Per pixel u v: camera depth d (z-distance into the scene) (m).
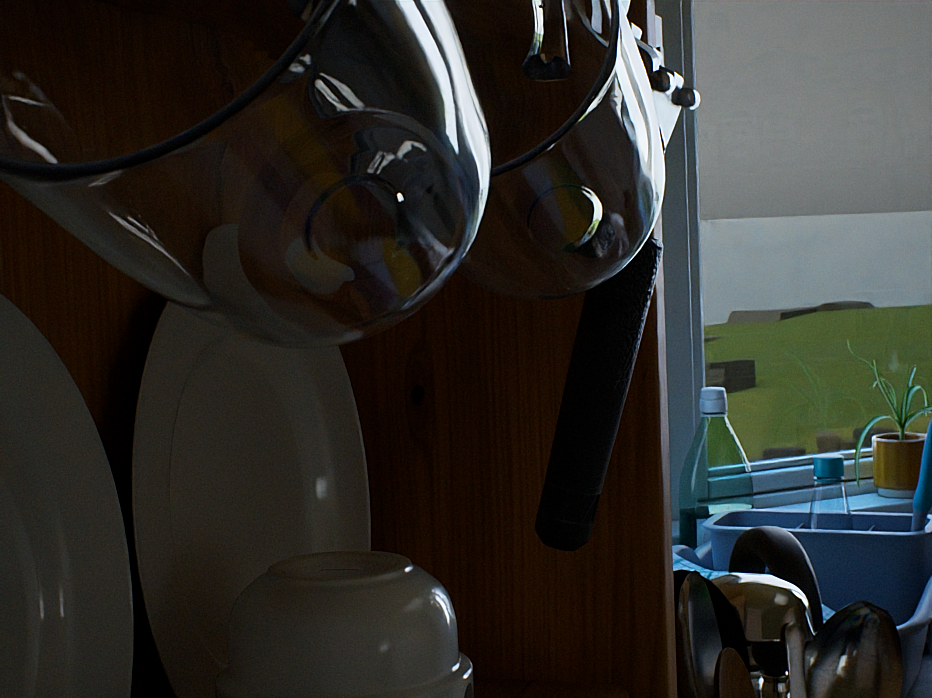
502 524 0.770
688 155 2.168
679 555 1.834
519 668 0.773
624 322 0.672
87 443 0.545
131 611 0.560
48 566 0.529
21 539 0.524
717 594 0.912
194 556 0.630
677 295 2.154
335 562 0.569
